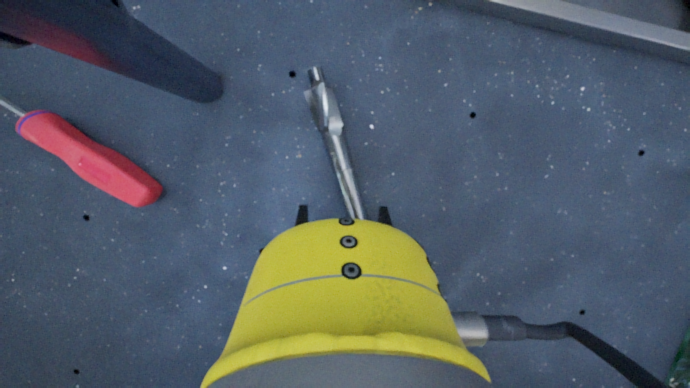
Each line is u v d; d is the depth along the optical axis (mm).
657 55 193
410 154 201
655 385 55
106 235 207
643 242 215
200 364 225
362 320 61
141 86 190
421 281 79
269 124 196
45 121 172
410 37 188
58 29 84
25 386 225
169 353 223
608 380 235
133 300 215
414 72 192
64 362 223
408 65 191
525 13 178
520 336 83
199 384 228
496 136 201
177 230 207
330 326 59
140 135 195
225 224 207
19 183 199
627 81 196
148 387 227
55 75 188
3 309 214
